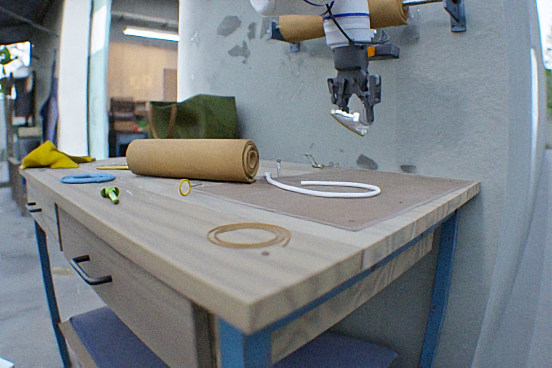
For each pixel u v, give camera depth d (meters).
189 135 1.249
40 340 1.282
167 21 6.665
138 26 6.403
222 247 0.331
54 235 0.714
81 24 3.393
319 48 1.052
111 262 0.435
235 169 0.683
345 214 0.454
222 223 0.416
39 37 4.351
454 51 0.767
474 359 0.796
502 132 0.707
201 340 0.309
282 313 0.247
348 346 0.841
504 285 1.126
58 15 3.436
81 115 3.543
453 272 0.815
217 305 0.247
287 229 0.385
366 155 0.977
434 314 0.783
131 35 6.328
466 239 0.788
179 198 0.561
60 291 1.783
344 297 0.463
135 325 0.404
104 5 3.251
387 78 0.907
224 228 0.390
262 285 0.248
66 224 0.606
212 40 1.417
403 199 0.545
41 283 1.851
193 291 0.269
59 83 3.355
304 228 0.396
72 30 3.331
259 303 0.229
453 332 0.813
